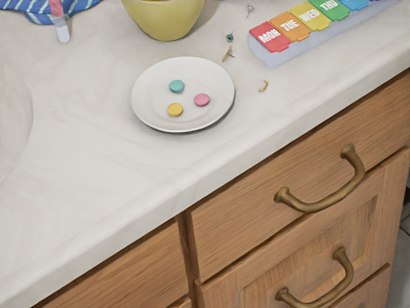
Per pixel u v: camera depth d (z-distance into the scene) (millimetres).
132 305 819
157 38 867
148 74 826
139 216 724
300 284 1037
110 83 837
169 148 772
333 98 806
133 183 747
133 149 775
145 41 876
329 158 891
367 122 896
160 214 741
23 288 683
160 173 752
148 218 733
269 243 927
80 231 715
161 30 843
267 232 902
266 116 790
